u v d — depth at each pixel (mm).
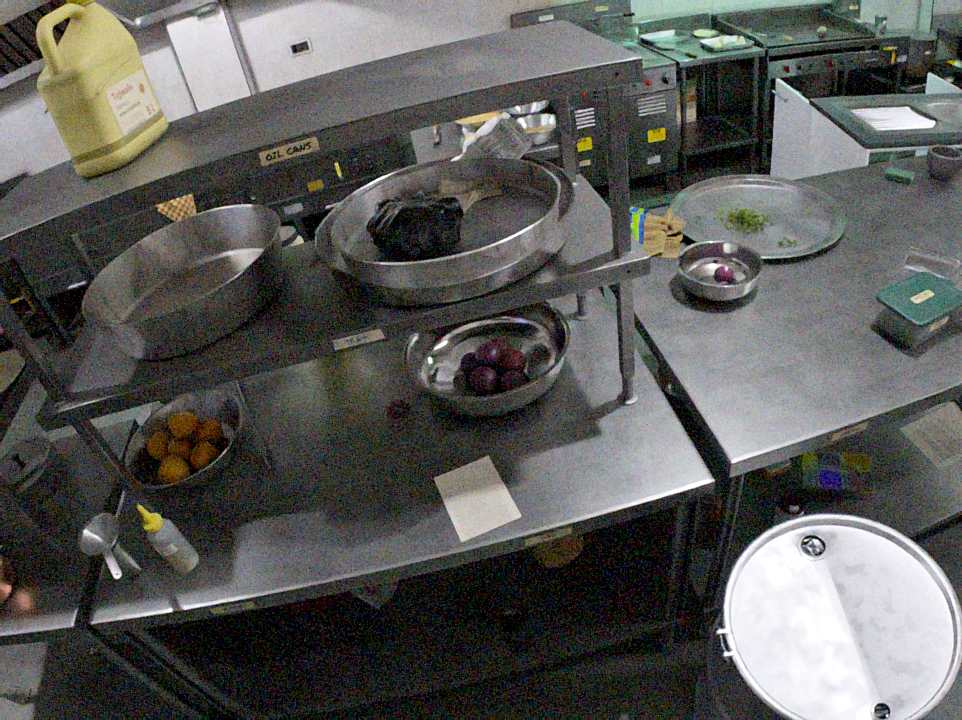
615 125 954
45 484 1416
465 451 1323
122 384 1082
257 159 859
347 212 1173
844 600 1033
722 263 1598
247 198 3330
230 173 863
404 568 1132
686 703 1572
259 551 1200
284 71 3686
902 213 1676
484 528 1160
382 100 904
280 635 1724
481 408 1312
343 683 1580
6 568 1184
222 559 1197
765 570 1122
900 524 1617
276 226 1281
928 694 854
